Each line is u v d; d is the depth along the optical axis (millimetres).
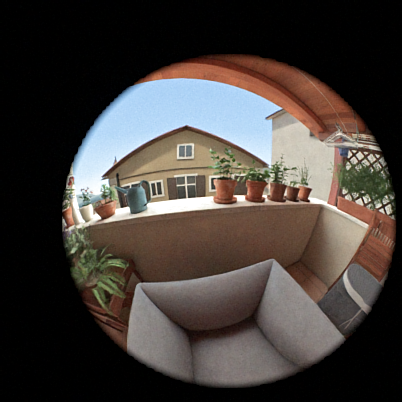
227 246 703
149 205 595
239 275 401
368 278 244
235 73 273
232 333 305
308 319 191
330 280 790
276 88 373
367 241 387
